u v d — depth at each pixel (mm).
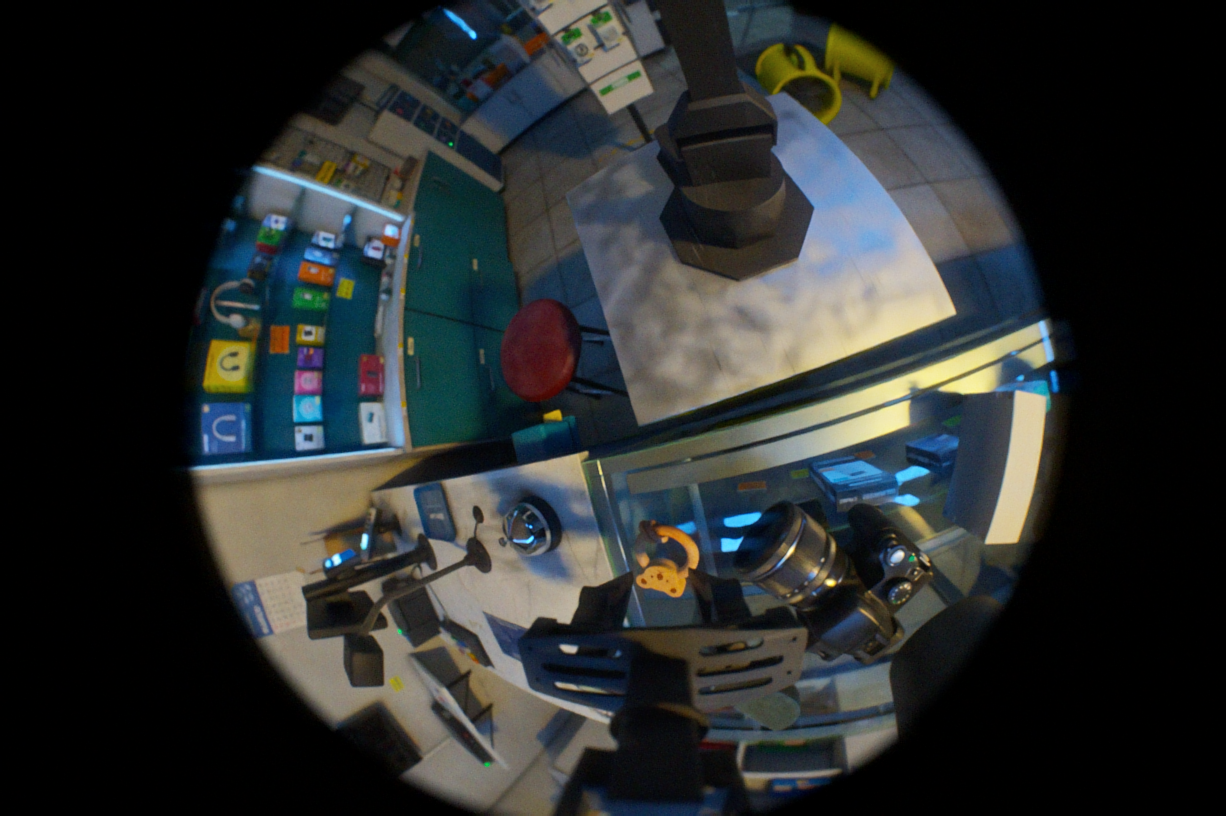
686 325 327
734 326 301
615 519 298
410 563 471
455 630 477
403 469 978
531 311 731
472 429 1042
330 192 527
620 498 363
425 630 516
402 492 585
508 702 852
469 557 387
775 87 625
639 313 355
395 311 830
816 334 257
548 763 684
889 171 650
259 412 440
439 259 1038
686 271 325
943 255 591
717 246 297
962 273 548
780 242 262
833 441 197
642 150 348
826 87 507
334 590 286
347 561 321
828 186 229
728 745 642
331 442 699
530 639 99
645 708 58
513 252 1718
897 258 199
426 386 890
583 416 1432
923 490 402
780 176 194
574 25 362
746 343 295
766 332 284
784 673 78
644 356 353
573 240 1472
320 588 261
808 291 258
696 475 255
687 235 314
